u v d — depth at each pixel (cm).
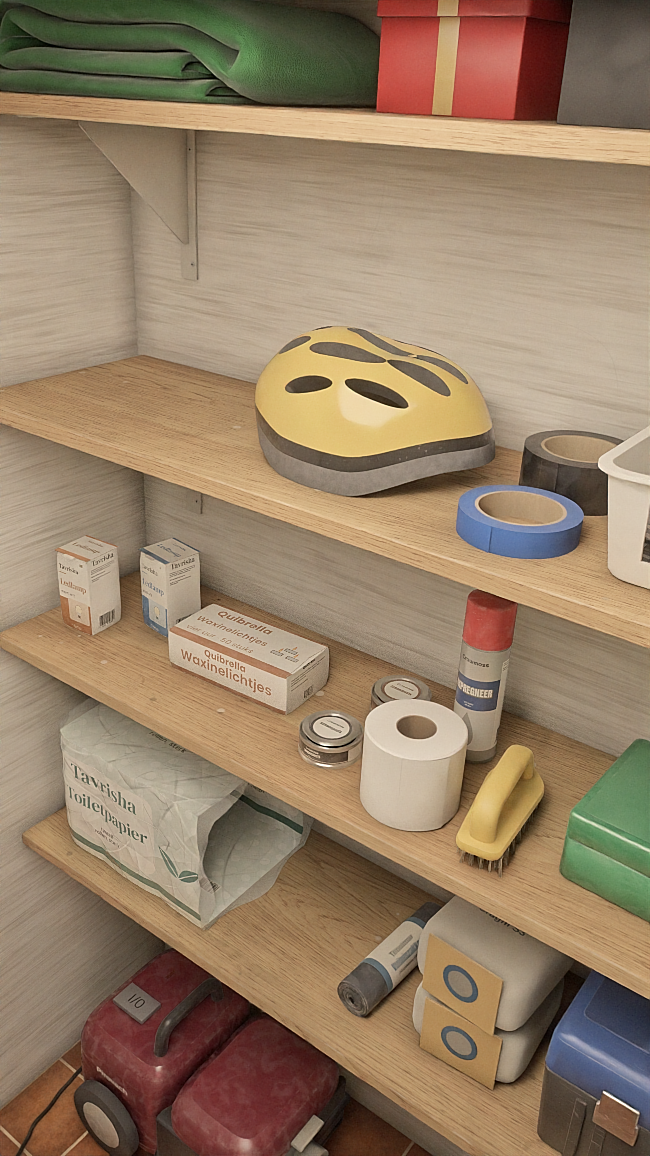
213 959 131.4
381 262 112.1
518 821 99.4
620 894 93.3
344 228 113.6
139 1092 154.7
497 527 83.7
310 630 139.6
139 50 93.5
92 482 142.6
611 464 77.0
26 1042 170.3
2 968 159.3
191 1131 148.7
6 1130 166.7
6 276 120.6
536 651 117.6
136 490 150.4
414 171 105.8
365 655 134.1
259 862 148.0
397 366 95.4
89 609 133.7
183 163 123.4
